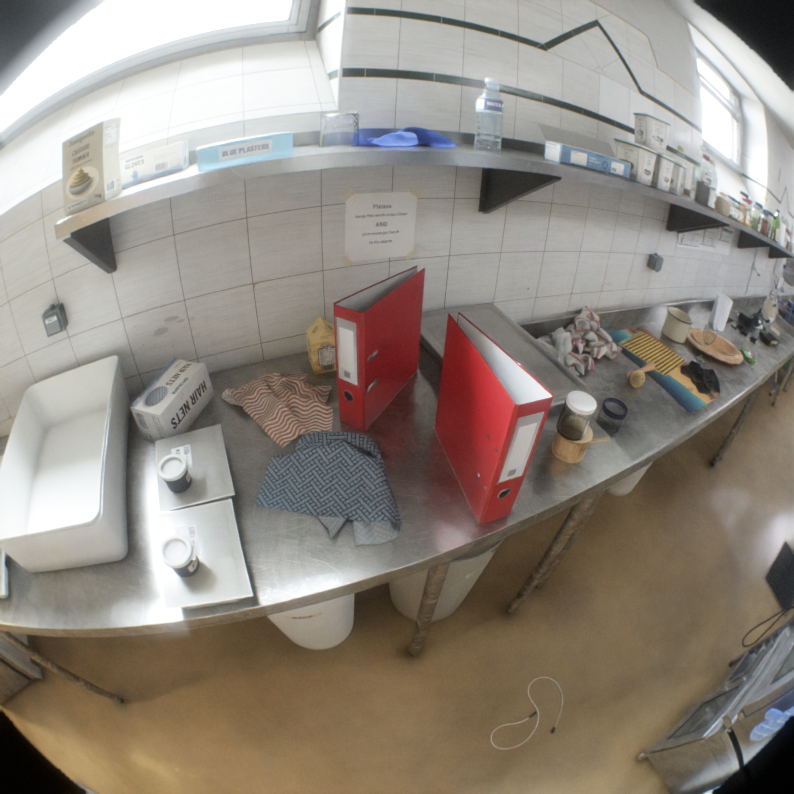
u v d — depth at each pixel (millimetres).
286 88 807
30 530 653
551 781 907
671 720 1003
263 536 775
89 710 890
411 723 1223
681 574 1690
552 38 801
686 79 975
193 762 891
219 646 1419
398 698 1318
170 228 874
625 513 2050
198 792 743
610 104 1045
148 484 842
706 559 1734
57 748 459
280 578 706
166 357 1097
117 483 756
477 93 923
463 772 1014
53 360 895
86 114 602
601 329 1627
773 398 3024
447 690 1349
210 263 991
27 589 525
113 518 660
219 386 1130
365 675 1399
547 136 879
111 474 726
